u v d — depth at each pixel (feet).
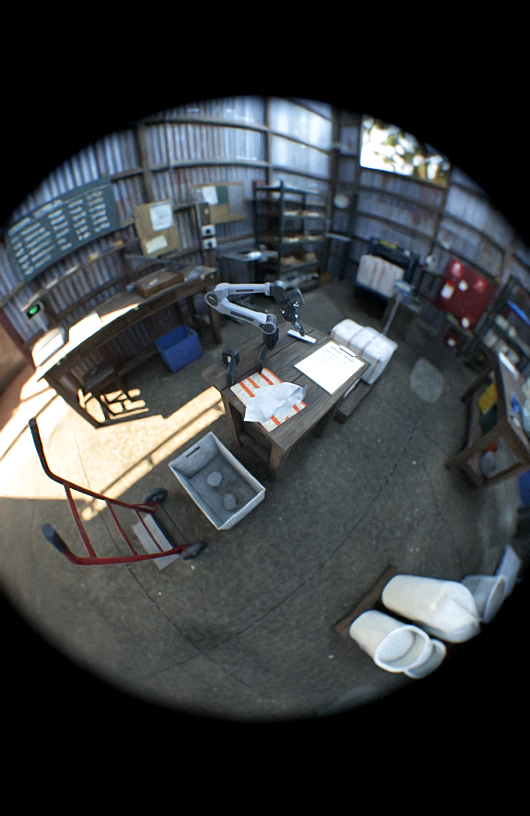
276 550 3.720
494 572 1.925
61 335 3.466
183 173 3.251
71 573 2.798
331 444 5.037
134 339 6.840
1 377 6.438
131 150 1.571
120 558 1.714
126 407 5.799
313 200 6.943
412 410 5.519
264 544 3.802
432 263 5.419
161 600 2.928
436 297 7.050
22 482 4.015
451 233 4.075
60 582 2.501
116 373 5.401
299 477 4.613
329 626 2.562
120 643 1.902
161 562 3.463
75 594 2.443
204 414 5.602
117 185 2.373
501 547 2.314
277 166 4.344
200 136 2.154
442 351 7.337
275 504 4.289
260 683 1.629
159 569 3.375
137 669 1.464
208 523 4.057
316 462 4.796
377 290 7.326
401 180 3.726
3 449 4.647
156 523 3.838
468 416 5.284
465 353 7.241
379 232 7.126
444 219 3.809
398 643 1.320
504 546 2.272
